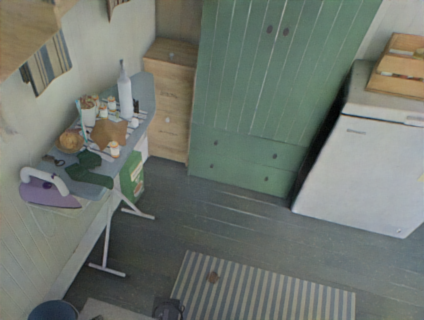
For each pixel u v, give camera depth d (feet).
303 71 5.988
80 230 6.890
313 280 7.266
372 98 5.815
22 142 4.448
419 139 5.907
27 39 3.032
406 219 7.280
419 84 5.576
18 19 2.921
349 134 6.172
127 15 6.138
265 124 6.978
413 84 5.603
